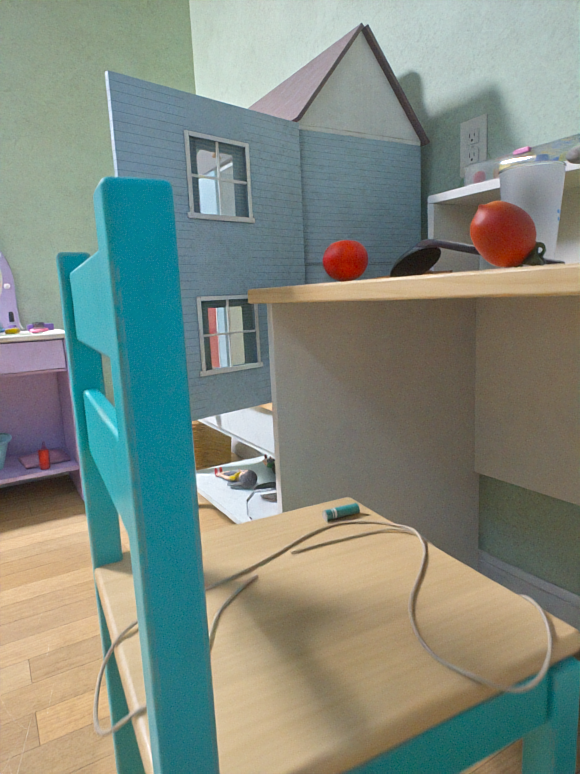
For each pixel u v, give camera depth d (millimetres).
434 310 1049
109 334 251
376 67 1103
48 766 818
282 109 1142
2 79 1958
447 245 688
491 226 500
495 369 1087
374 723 352
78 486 1989
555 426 987
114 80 755
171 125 825
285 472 914
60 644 1113
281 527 658
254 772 320
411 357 1033
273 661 416
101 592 534
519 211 500
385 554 578
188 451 255
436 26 1163
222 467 1830
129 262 231
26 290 2082
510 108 1034
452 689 379
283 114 1106
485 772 773
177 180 840
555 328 962
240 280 948
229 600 500
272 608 487
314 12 1530
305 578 536
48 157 2065
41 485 2117
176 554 259
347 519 672
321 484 957
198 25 2217
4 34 1944
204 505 1830
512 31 1011
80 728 889
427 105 1212
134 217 230
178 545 259
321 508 710
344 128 1081
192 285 877
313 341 911
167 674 265
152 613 257
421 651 420
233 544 618
